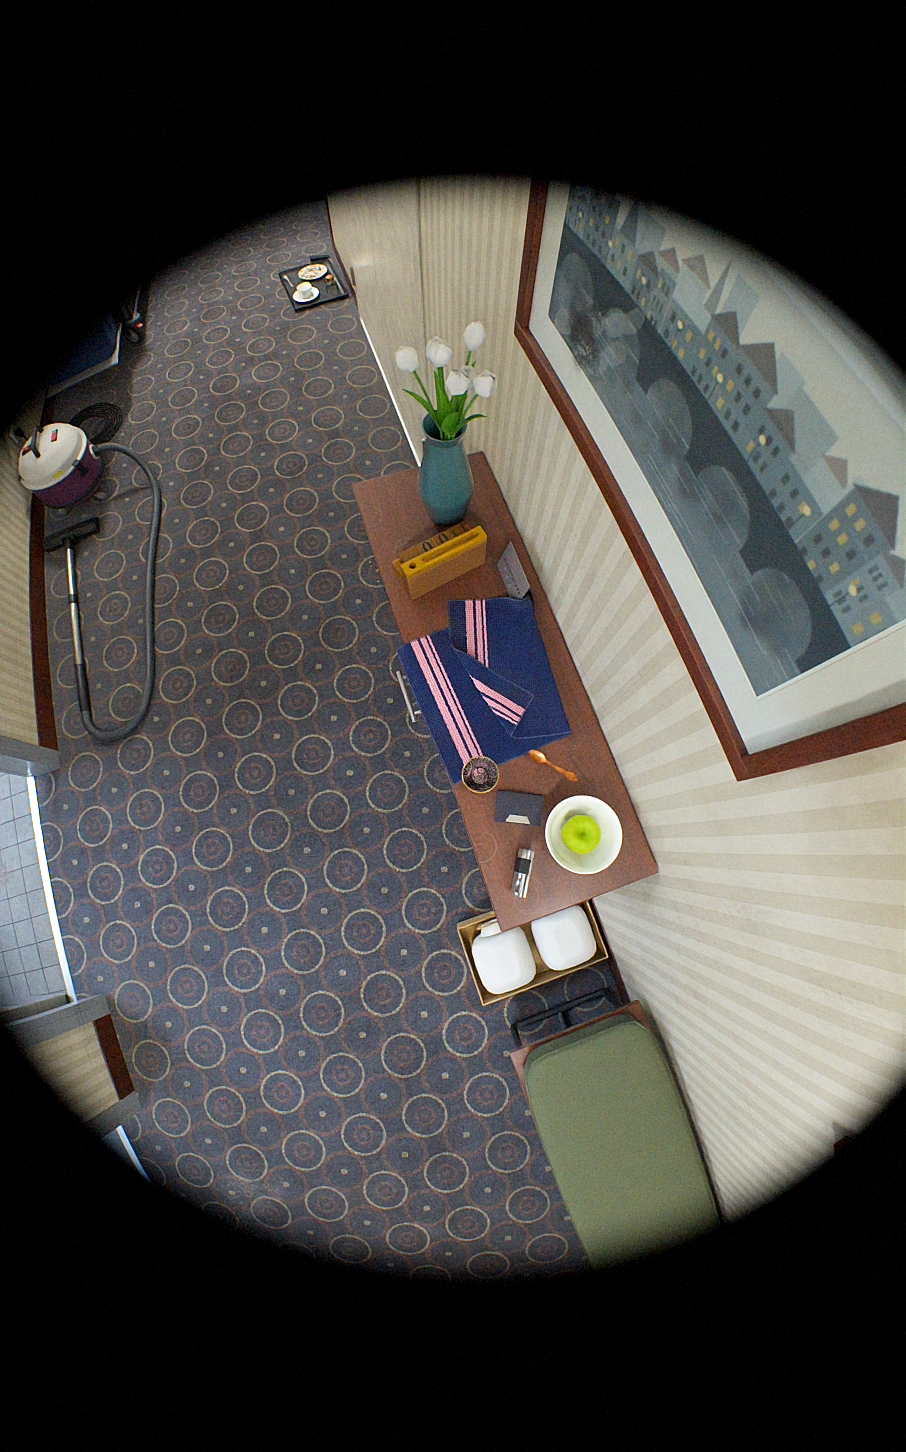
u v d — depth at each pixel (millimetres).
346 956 1650
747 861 658
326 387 2224
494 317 850
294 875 1705
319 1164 1476
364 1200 1451
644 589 702
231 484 2074
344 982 1629
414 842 1749
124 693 1834
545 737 1031
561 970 1605
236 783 1772
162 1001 1580
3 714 1523
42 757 1667
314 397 2206
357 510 2059
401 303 1445
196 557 1982
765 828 596
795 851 549
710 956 862
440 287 1065
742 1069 847
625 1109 1174
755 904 667
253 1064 1548
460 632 1078
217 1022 1575
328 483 2088
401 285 1364
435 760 1821
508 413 964
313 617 1936
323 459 2118
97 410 2174
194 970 1612
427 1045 1591
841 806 458
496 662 1064
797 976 606
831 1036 556
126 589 1938
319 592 1962
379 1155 1495
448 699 1043
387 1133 1515
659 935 1101
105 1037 1481
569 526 877
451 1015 1618
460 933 1624
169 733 1805
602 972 1668
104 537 1995
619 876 973
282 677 1873
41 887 1646
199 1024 1570
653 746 838
